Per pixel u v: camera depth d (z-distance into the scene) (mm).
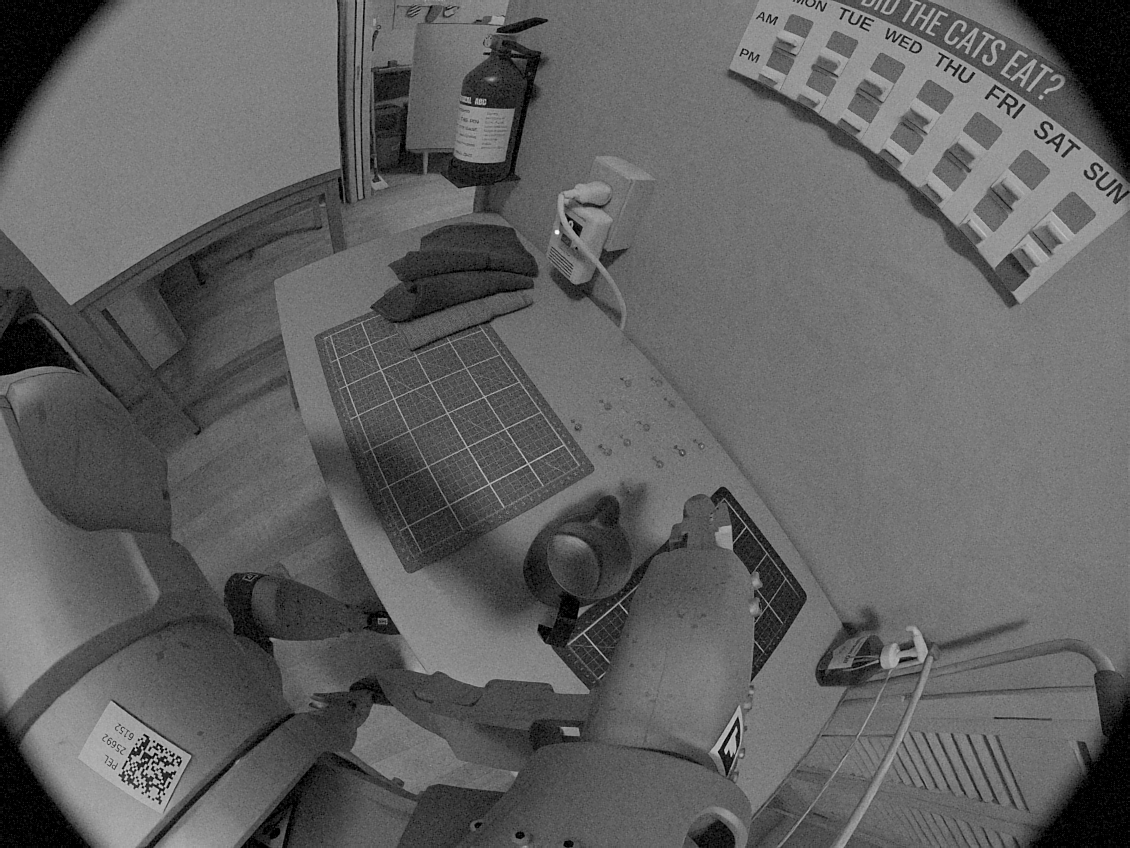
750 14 159
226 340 1250
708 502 179
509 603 352
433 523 371
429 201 2048
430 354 471
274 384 1221
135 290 741
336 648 863
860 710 389
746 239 345
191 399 897
